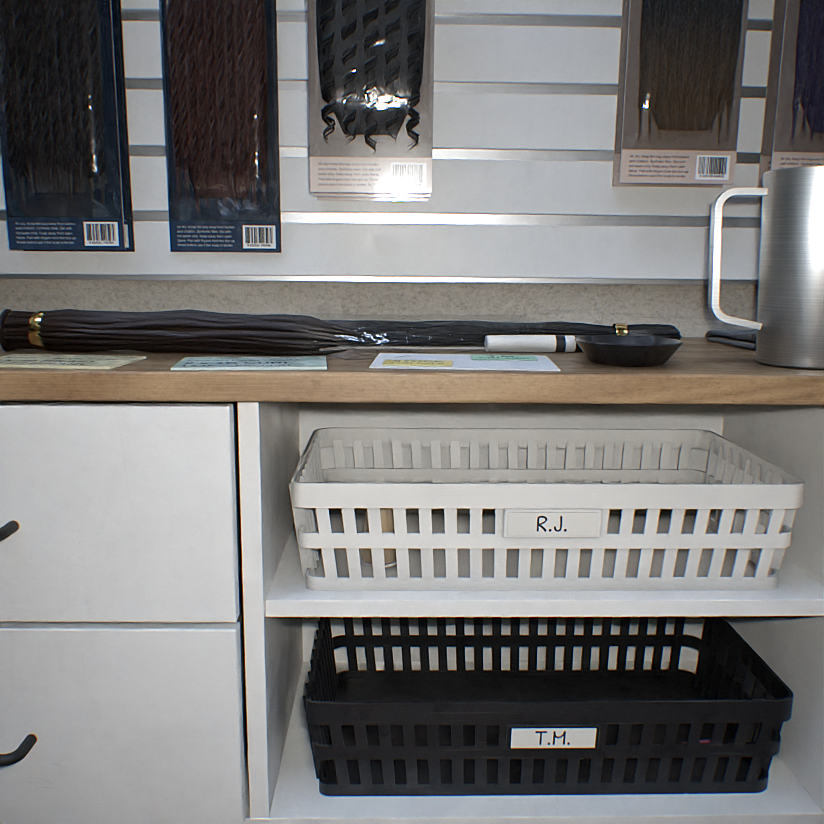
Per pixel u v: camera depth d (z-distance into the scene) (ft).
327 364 2.355
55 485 2.237
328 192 3.007
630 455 3.206
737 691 2.936
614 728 2.973
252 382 2.190
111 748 2.380
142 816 2.421
